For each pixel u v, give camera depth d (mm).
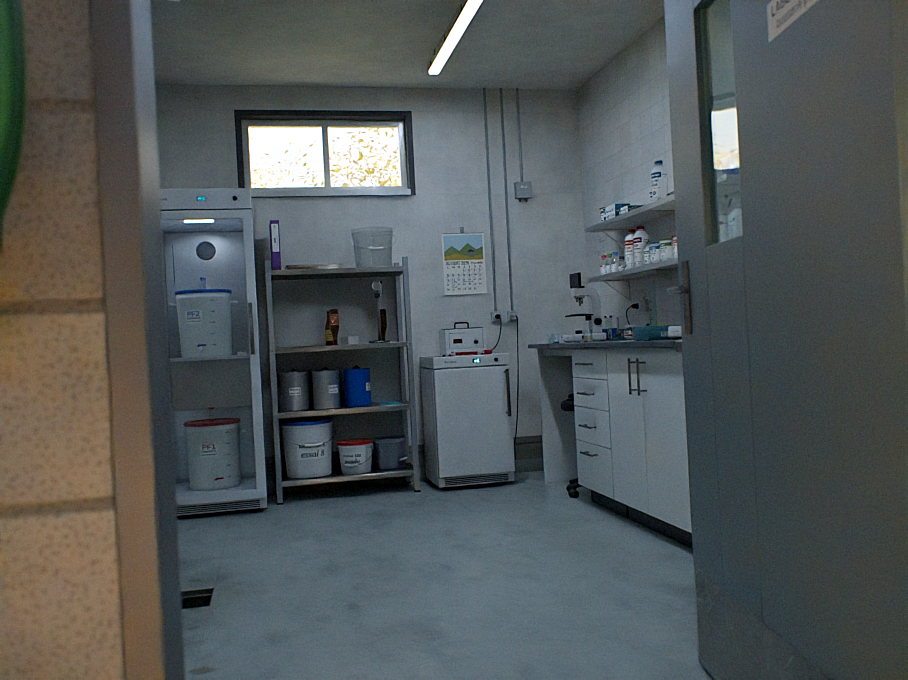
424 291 5741
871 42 1315
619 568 3351
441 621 2827
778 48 1643
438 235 5766
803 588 1658
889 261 1297
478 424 5281
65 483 834
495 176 5859
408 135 5728
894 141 1266
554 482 5372
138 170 848
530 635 2650
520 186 5839
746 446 1914
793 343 1645
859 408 1409
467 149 5818
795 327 1633
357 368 5414
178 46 4746
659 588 3064
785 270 1664
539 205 5926
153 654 844
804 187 1565
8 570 822
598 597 2996
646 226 5010
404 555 3736
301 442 5200
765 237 1751
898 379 1289
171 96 5398
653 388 3716
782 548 1747
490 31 4768
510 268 5850
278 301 5529
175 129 5401
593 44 5071
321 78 5441
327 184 5697
